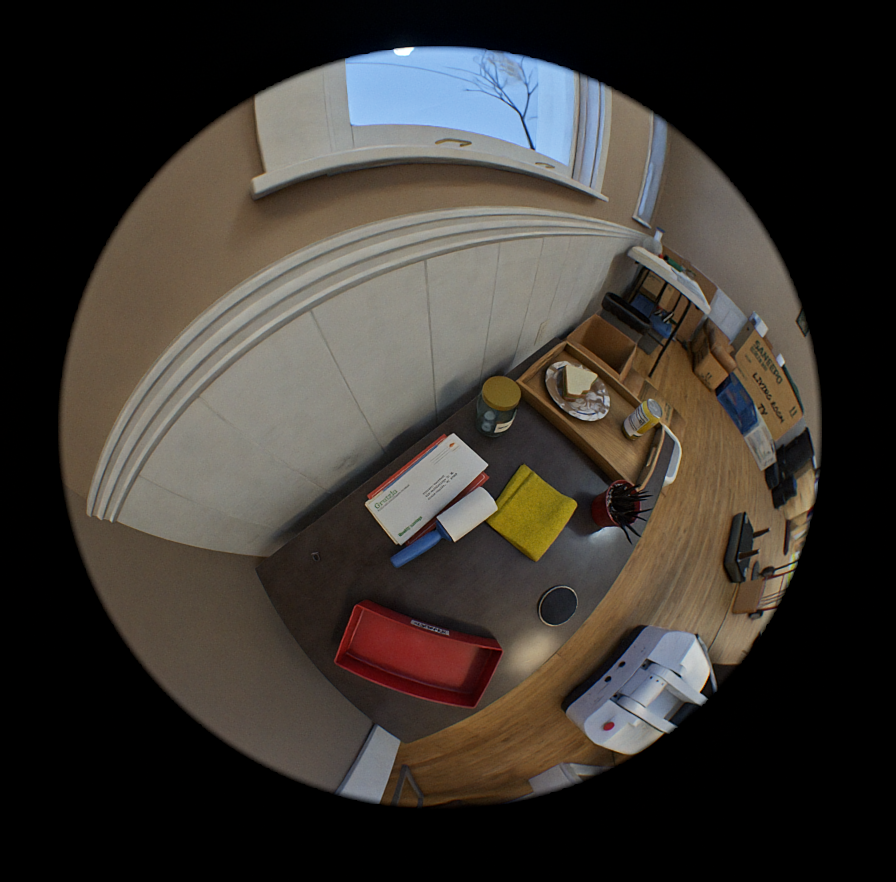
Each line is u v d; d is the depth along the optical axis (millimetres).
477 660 283
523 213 321
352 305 300
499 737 307
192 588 205
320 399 381
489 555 395
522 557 389
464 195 260
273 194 114
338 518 434
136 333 79
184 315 131
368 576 377
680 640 234
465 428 532
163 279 80
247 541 450
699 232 636
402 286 334
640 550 707
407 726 187
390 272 299
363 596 356
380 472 484
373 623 326
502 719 378
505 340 717
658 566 645
